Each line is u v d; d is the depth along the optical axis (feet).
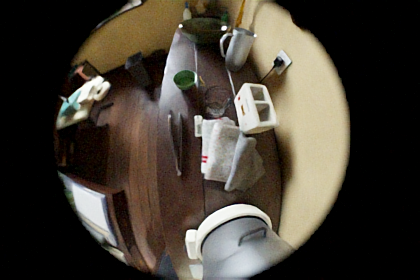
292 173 0.836
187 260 0.641
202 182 0.956
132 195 3.183
